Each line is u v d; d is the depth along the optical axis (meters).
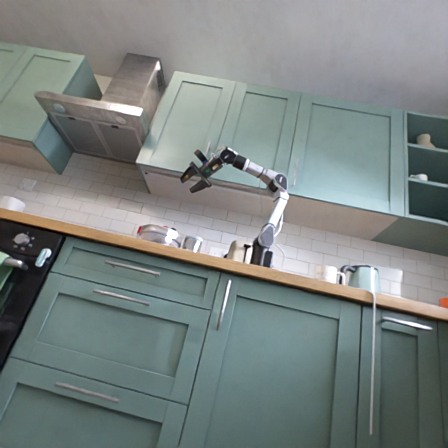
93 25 1.941
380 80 1.829
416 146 1.645
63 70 1.868
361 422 0.882
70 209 1.828
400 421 0.891
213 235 1.763
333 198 1.496
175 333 0.987
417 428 0.884
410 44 1.611
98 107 1.538
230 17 1.699
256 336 0.985
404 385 0.929
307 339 0.982
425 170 1.788
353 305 1.019
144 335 0.984
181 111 1.735
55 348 0.960
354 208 1.496
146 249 1.065
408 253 1.724
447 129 1.769
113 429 0.878
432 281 1.658
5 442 0.864
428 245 1.652
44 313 1.003
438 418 0.887
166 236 1.186
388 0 1.458
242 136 1.662
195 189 1.328
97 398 0.904
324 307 1.016
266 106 1.753
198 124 1.696
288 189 1.516
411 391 0.923
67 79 1.825
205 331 0.983
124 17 1.844
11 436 0.870
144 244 1.073
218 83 1.817
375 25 1.567
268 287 1.043
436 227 1.476
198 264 1.066
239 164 1.263
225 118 1.714
